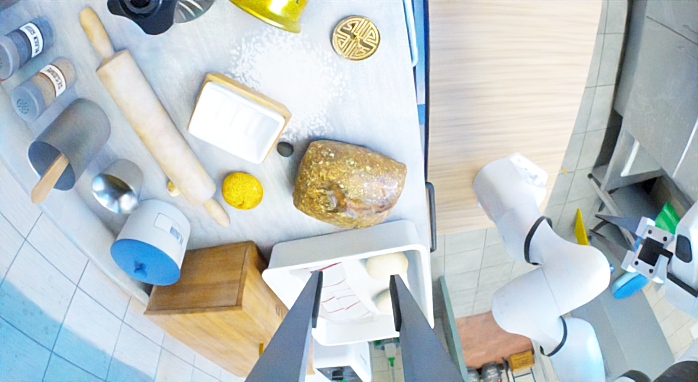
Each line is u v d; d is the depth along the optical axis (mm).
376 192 468
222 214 541
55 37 322
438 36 554
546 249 574
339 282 670
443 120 680
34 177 418
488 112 670
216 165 511
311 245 623
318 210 485
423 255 585
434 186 811
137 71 360
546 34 546
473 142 724
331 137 491
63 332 428
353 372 995
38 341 365
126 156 481
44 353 368
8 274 342
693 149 900
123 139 458
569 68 595
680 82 880
